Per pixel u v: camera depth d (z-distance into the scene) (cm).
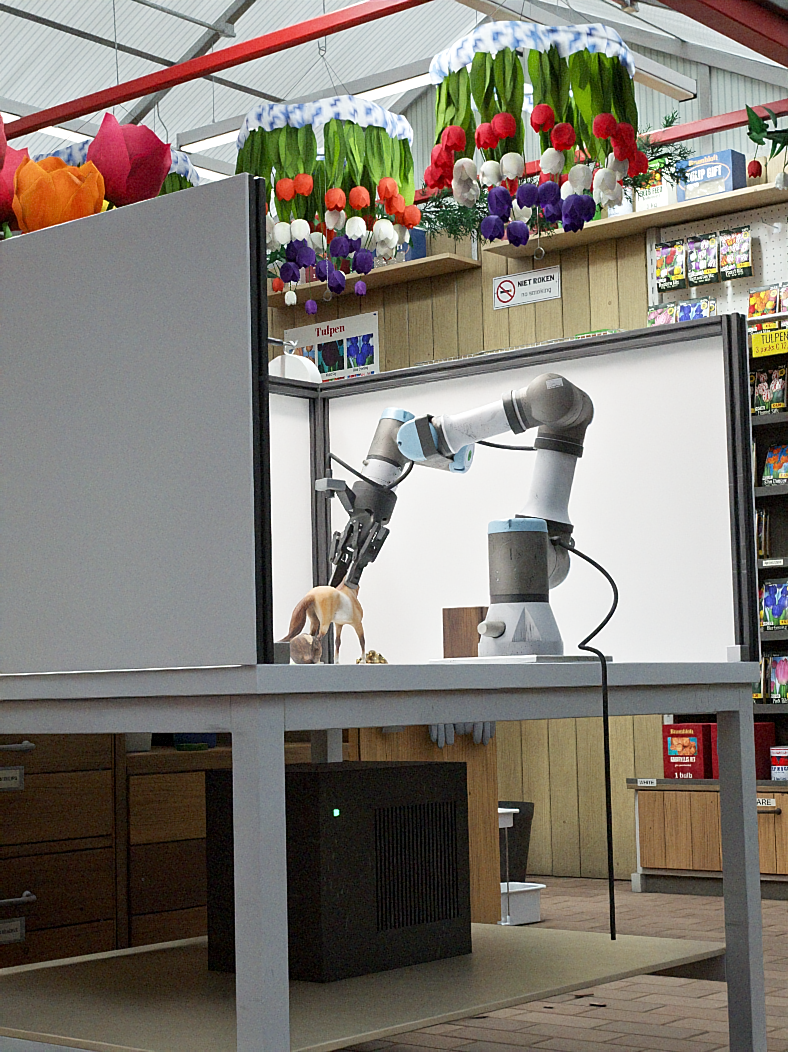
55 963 302.0
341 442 370.7
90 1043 232.7
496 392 345.9
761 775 576.1
